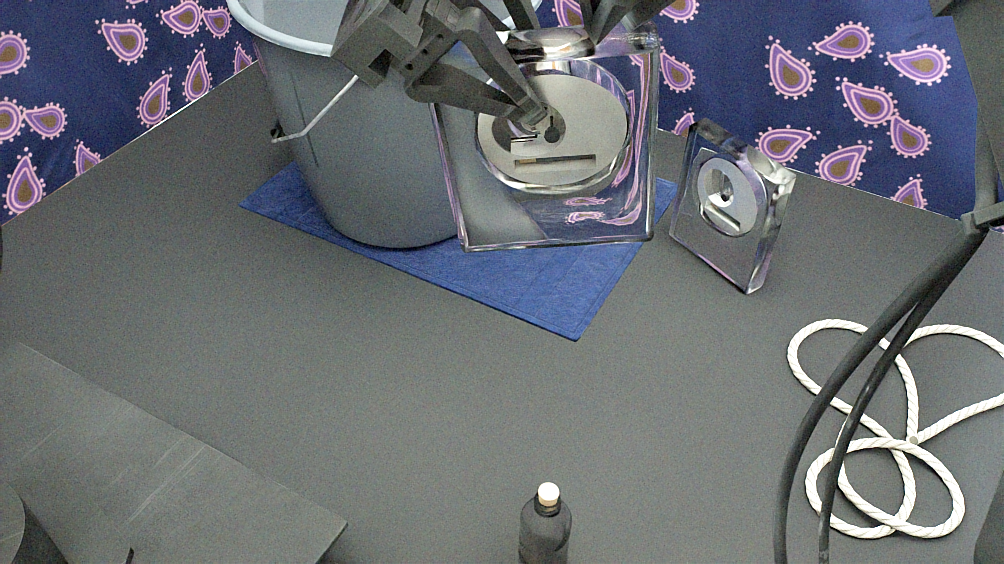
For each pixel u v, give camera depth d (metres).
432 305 0.903
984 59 0.208
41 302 0.898
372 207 0.891
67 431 0.722
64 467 0.697
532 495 0.737
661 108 1.129
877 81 0.967
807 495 0.736
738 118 1.082
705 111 1.099
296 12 0.944
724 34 1.023
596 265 0.946
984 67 0.208
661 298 0.915
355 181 0.863
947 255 0.221
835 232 0.998
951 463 0.767
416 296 0.912
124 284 0.919
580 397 0.816
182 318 0.884
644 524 0.719
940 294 0.236
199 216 1.004
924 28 0.908
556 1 1.109
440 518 0.720
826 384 0.287
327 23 0.980
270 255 0.956
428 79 0.432
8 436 0.718
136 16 1.051
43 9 0.939
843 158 1.044
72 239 0.971
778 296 0.920
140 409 0.740
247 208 1.011
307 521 0.664
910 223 1.012
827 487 0.315
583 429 0.789
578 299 0.907
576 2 1.096
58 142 1.016
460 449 0.771
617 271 0.939
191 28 1.135
